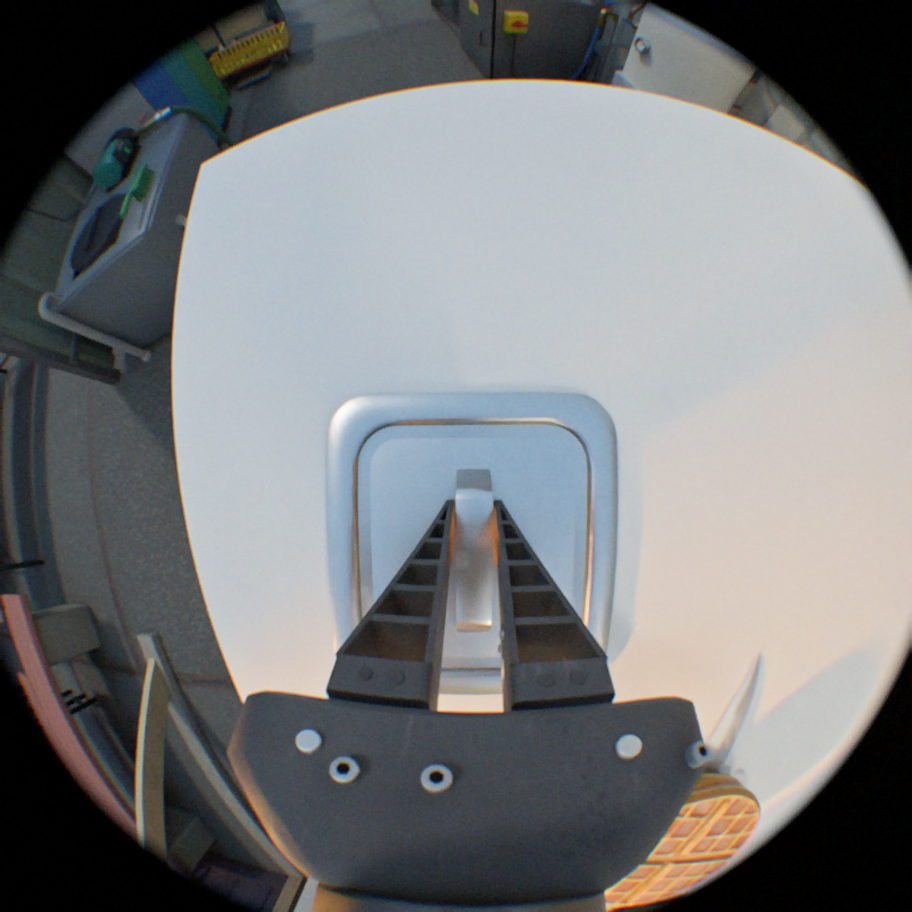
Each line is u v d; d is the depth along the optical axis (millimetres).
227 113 1234
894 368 189
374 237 212
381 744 59
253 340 211
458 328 206
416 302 208
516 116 216
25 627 668
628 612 193
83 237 613
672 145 211
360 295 210
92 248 603
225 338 212
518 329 205
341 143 220
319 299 211
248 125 1259
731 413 197
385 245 211
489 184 212
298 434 206
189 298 216
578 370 202
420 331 207
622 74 609
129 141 587
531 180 211
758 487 193
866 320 194
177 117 671
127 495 1153
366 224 213
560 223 208
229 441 208
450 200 212
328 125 222
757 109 460
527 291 206
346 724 63
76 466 1178
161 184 650
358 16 1352
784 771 169
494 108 218
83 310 732
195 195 224
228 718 1085
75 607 1041
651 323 202
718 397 198
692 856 120
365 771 53
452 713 68
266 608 201
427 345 206
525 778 51
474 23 879
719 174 208
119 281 731
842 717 167
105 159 525
